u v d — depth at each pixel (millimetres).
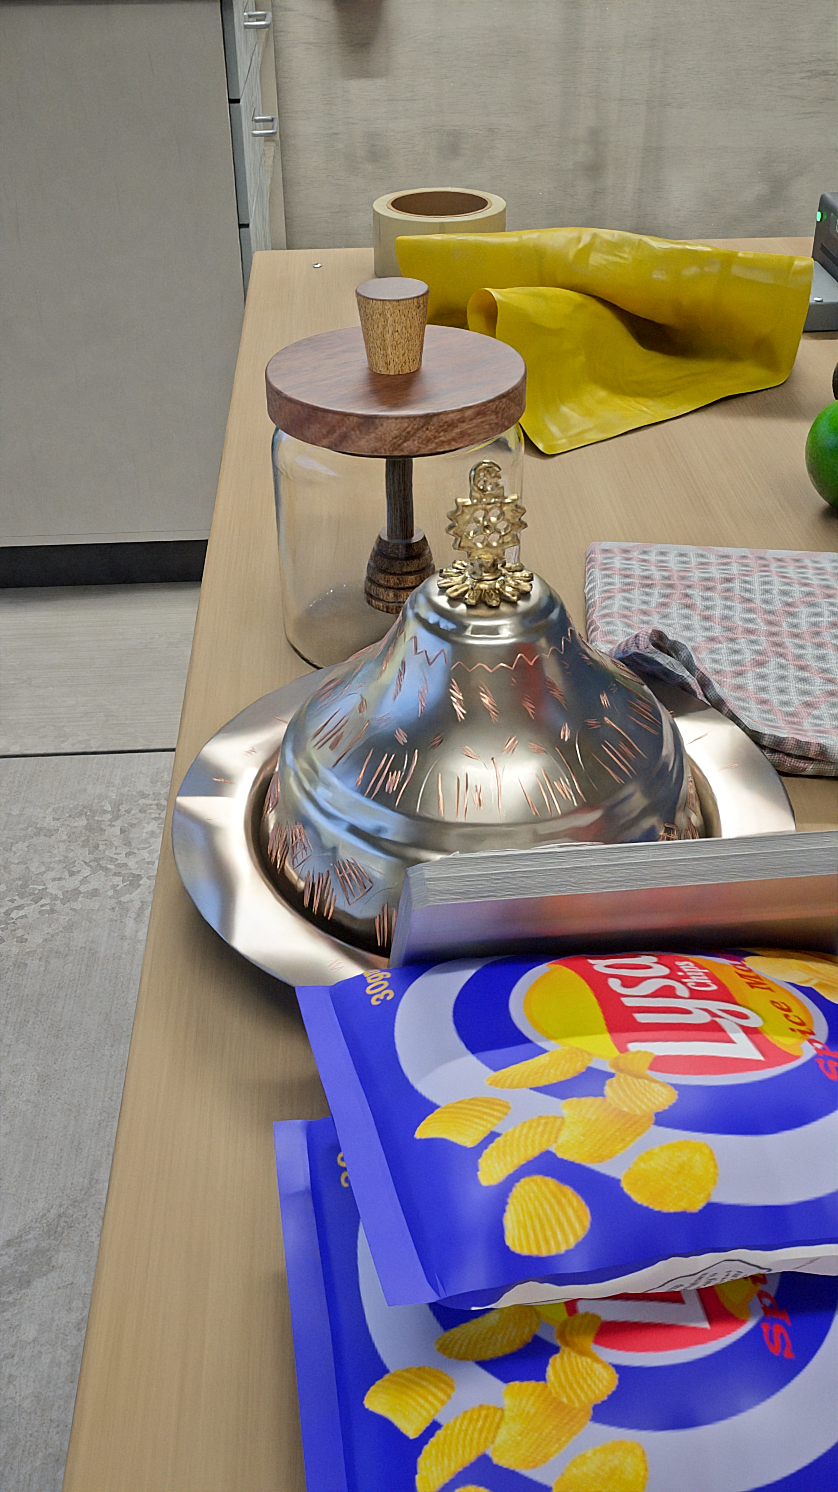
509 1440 267
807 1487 269
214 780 471
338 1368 293
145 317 2166
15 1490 1158
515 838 395
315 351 553
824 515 694
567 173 3659
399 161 3620
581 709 411
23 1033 1580
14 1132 1465
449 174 3645
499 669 399
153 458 2297
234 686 571
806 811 499
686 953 334
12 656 2251
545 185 3673
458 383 523
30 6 1916
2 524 2349
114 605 2384
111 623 2334
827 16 3478
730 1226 252
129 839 1864
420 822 397
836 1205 258
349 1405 282
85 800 1935
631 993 305
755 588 611
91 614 2360
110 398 2236
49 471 2300
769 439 773
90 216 2077
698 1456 269
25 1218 1377
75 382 2218
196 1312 340
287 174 3623
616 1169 253
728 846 301
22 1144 1452
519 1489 262
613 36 3479
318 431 510
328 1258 316
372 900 406
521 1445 266
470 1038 291
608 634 571
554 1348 280
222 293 2152
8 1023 1593
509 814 395
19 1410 1215
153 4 1923
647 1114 263
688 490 720
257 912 417
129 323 2170
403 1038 301
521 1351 280
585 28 3466
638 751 417
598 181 3674
